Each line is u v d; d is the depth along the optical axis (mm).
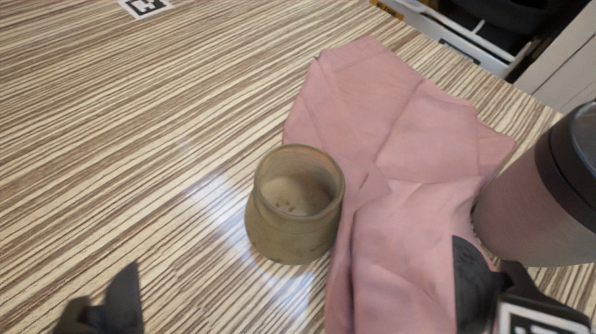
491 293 100
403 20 722
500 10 570
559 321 74
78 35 393
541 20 557
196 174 301
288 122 332
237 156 317
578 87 482
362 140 344
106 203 275
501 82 433
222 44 414
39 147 299
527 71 523
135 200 279
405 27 485
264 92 372
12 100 326
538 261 241
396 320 197
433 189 278
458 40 654
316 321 241
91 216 267
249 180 303
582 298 274
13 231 253
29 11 409
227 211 283
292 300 247
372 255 244
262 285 251
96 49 382
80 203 272
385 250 258
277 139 335
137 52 387
